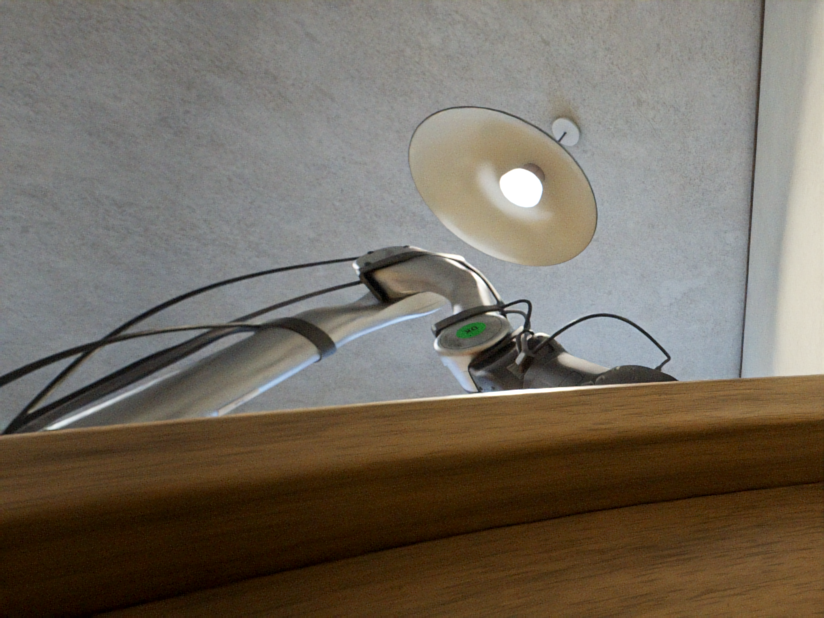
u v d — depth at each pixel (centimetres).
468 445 16.3
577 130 163.2
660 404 18.6
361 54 146.1
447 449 16.2
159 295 181.4
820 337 86.2
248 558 17.1
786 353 120.9
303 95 150.7
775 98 133.2
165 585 17.0
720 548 19.1
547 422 17.3
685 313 225.9
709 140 175.2
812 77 90.7
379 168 164.3
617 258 199.5
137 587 16.8
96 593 16.5
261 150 158.0
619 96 160.9
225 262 177.1
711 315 229.9
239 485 15.2
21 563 15.3
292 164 161.1
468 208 123.0
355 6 140.1
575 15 146.2
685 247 202.3
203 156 157.8
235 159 158.9
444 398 17.8
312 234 174.7
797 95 104.2
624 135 168.8
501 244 127.8
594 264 199.3
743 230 202.4
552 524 19.2
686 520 19.8
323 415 16.8
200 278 179.5
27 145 153.6
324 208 170.0
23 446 15.6
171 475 15.1
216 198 164.9
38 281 174.7
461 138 114.4
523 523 19.2
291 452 15.7
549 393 18.4
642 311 220.1
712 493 21.1
